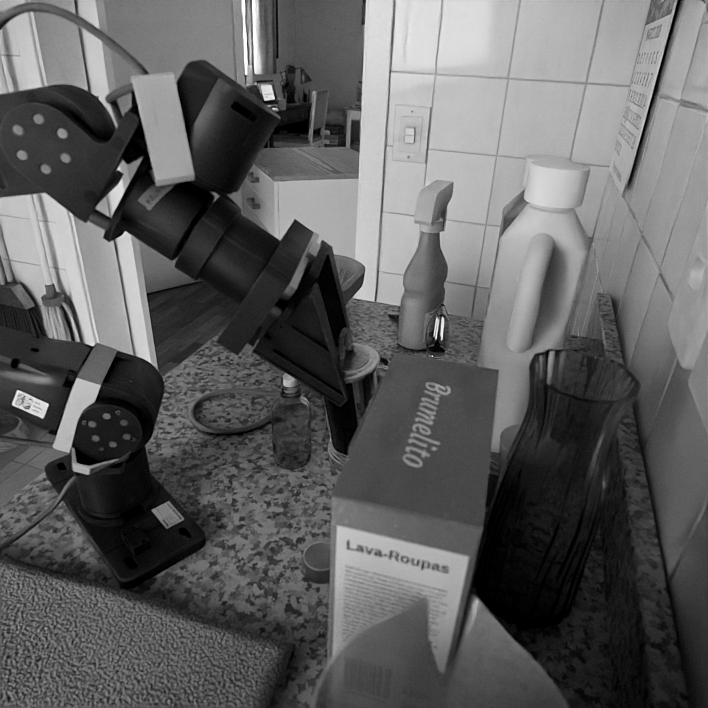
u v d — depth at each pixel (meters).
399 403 0.334
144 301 1.958
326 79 6.597
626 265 0.754
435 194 0.705
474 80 1.149
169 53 2.717
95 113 0.343
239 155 0.353
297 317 0.389
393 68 1.188
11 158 0.322
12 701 0.343
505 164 1.204
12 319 1.865
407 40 1.154
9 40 1.453
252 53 5.667
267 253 0.381
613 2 1.014
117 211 0.368
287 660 0.382
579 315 1.181
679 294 0.447
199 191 0.374
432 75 1.170
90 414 0.414
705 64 0.534
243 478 0.549
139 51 2.624
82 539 0.473
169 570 0.449
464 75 1.152
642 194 0.735
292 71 5.549
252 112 0.339
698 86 0.546
